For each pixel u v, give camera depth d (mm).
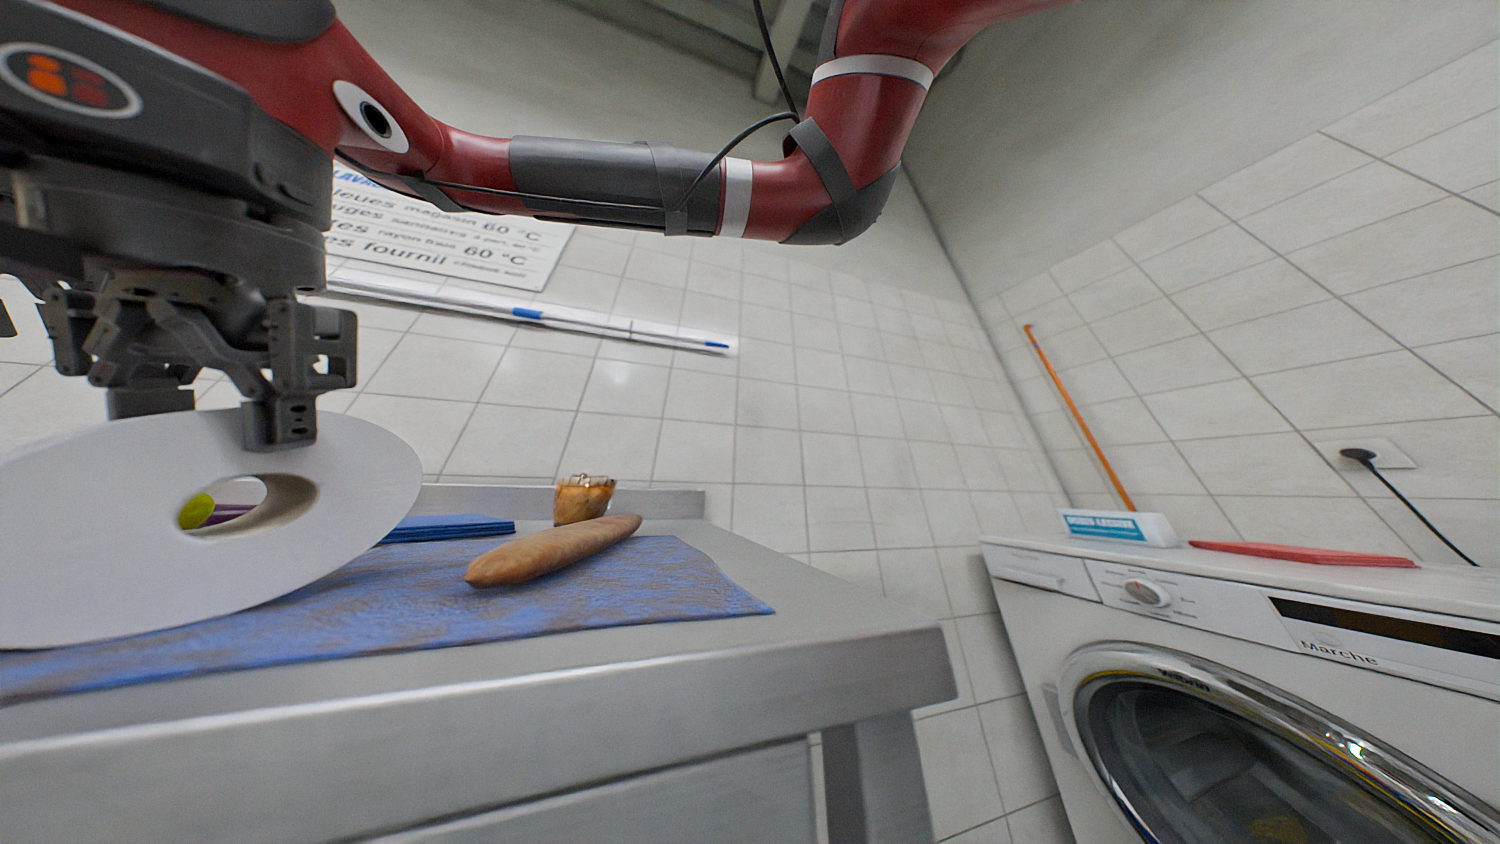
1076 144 1333
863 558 773
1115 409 1057
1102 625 595
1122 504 998
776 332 1067
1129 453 1007
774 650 135
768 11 1936
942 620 759
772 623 156
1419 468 634
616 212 296
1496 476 576
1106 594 595
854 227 331
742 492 759
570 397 741
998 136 1690
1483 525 578
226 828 80
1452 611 353
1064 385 1199
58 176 119
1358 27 793
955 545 875
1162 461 941
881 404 1056
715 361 926
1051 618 663
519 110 1229
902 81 244
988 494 1009
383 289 686
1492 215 620
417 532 348
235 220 145
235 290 147
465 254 831
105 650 117
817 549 748
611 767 104
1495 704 329
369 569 231
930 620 165
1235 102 954
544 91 1350
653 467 722
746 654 131
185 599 139
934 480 966
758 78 2082
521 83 1324
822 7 1872
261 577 157
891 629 155
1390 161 721
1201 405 896
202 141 123
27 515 114
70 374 156
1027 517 1013
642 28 2020
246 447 154
